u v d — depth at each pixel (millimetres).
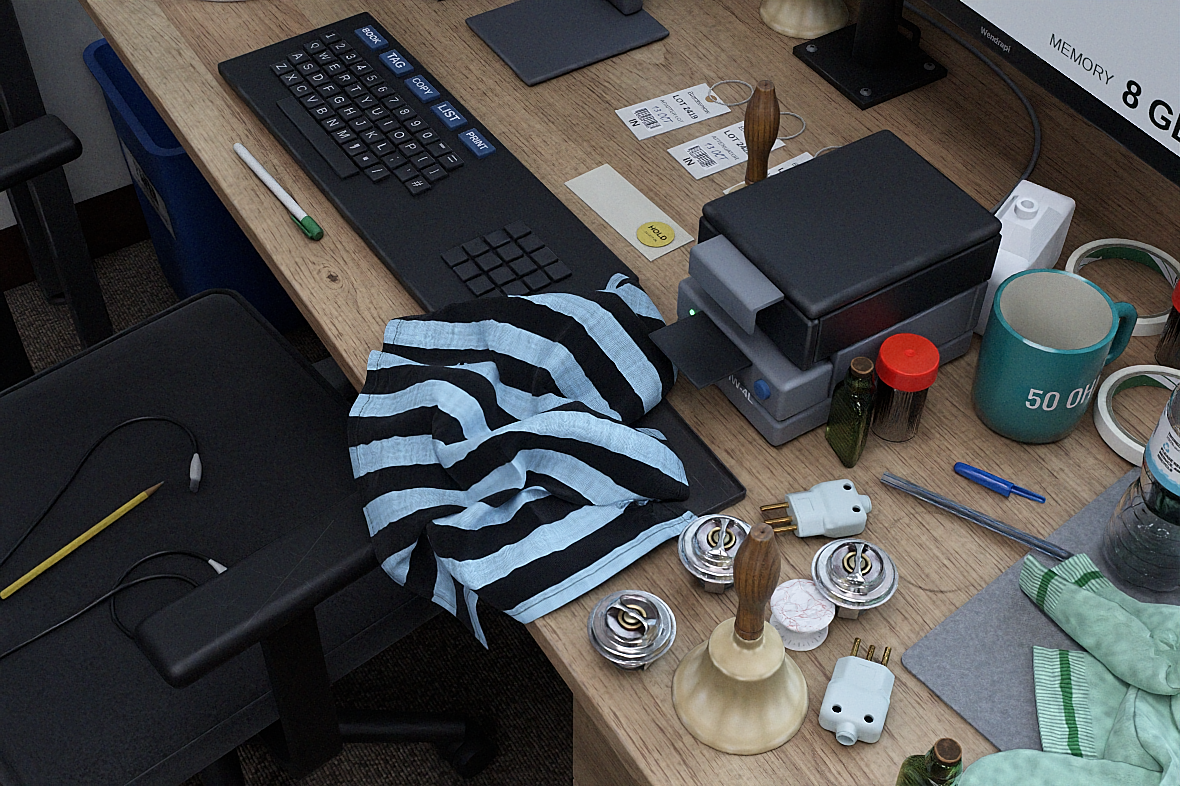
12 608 1294
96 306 1947
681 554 960
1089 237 1211
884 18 1311
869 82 1335
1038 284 1051
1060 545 1000
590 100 1327
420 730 1648
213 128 1295
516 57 1356
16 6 1964
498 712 1760
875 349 1039
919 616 965
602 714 916
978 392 1063
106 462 1401
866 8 1312
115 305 2209
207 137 1287
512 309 1060
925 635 952
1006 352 1015
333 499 1378
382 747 1728
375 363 1095
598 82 1345
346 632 1293
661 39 1390
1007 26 1070
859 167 1063
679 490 1015
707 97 1329
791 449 1058
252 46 1377
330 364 2078
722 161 1270
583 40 1374
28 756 1205
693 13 1419
